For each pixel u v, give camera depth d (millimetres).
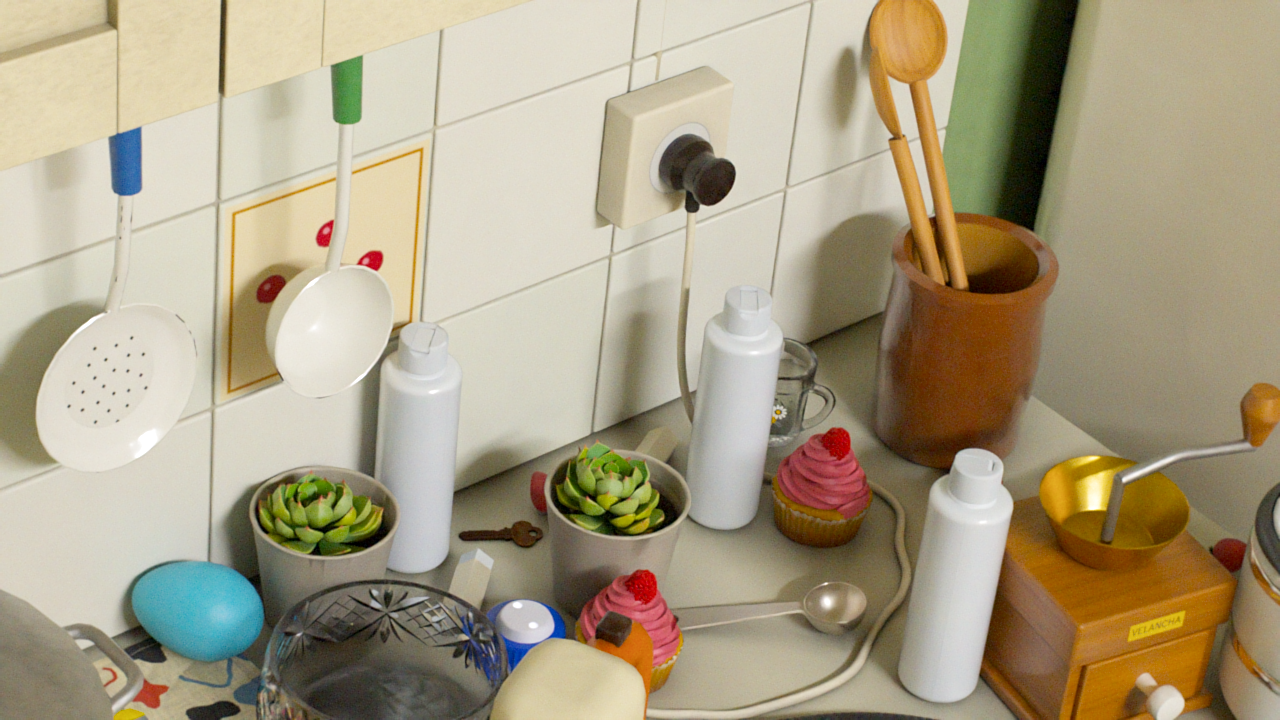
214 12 1343
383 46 1418
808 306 2265
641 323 2150
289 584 1943
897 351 2153
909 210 2141
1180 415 2252
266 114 1826
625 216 2037
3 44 1289
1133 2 2164
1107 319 2279
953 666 1965
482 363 2062
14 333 1784
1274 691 1936
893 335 2154
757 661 2004
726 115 2052
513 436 2120
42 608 1907
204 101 1364
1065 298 2306
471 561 2027
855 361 2281
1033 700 1972
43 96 1305
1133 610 1920
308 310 1886
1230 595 1956
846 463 2083
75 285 1796
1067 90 2250
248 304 1894
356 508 1953
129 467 1896
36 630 1478
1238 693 1967
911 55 2154
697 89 2031
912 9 2149
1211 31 2118
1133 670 1951
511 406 2103
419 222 1956
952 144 2293
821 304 2274
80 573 1914
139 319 1776
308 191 1879
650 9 1997
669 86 2031
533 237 2033
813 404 2233
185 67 1348
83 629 1527
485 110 1945
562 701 1702
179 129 1789
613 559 1976
